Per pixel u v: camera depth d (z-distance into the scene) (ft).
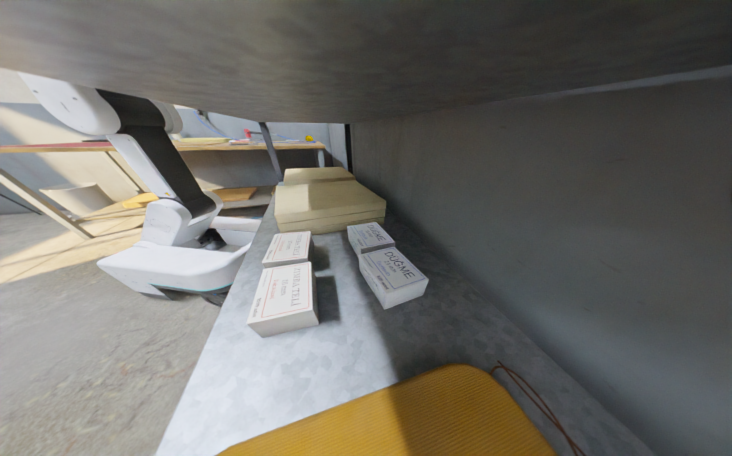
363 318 1.088
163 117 1.972
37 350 2.389
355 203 1.922
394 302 1.133
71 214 6.204
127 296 3.175
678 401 0.609
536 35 0.289
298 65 0.431
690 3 0.215
